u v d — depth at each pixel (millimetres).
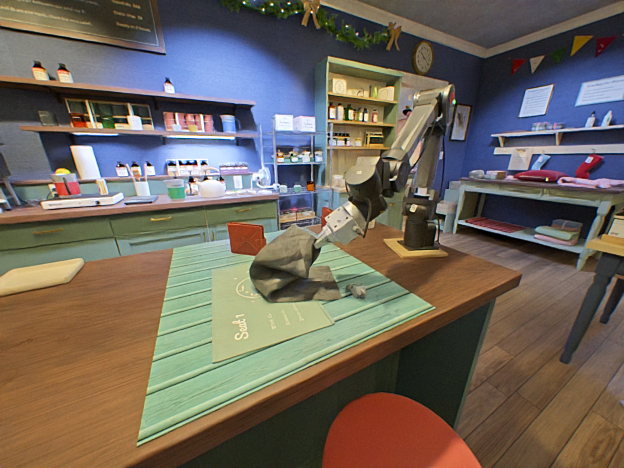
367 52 2553
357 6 2317
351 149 2780
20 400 277
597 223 2262
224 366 318
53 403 273
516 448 966
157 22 1693
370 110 2747
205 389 287
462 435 1012
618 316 1747
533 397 1169
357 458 441
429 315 420
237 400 276
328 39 2318
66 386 294
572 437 1003
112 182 1737
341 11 2299
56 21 1481
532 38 2936
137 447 232
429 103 531
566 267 2509
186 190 1816
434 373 800
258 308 433
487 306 609
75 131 1535
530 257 2758
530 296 2000
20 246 1317
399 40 2696
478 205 3832
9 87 1463
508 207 3464
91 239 1465
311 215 2574
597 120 2591
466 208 3754
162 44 1739
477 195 3796
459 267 598
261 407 278
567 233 2559
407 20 2600
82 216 1364
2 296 485
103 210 1401
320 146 2463
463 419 1073
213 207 1743
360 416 511
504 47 3193
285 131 2030
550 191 2529
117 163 1834
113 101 1722
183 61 1843
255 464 719
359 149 2834
